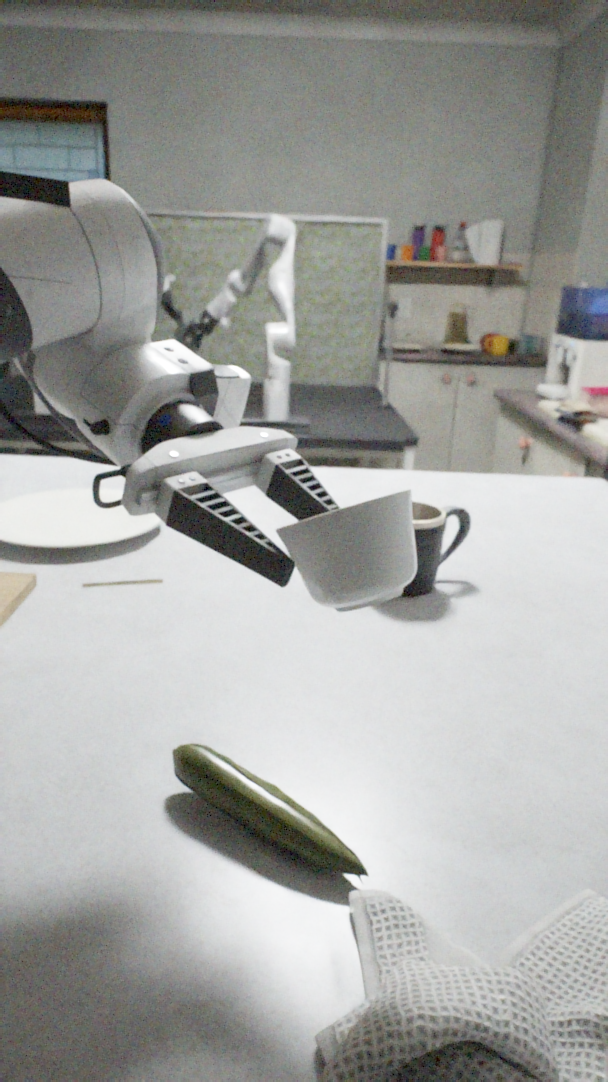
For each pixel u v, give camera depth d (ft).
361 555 1.351
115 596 2.953
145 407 1.686
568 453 6.769
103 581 3.087
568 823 1.816
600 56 11.014
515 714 2.259
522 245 13.731
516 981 1.247
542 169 13.284
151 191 13.444
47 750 2.014
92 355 1.740
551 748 2.102
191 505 1.490
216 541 1.502
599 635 2.778
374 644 2.650
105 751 2.019
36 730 2.098
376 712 2.243
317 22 12.423
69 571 3.174
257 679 2.398
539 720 2.233
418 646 2.647
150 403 1.687
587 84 11.477
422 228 13.382
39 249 1.503
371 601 1.401
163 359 1.740
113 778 1.915
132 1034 1.282
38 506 3.830
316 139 13.134
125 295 1.676
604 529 3.956
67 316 1.602
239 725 2.155
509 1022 1.177
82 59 12.724
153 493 1.518
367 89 12.859
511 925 1.525
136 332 1.793
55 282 1.535
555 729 2.191
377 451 8.632
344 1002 1.352
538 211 13.527
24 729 2.100
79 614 2.793
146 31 12.575
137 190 13.439
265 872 1.635
